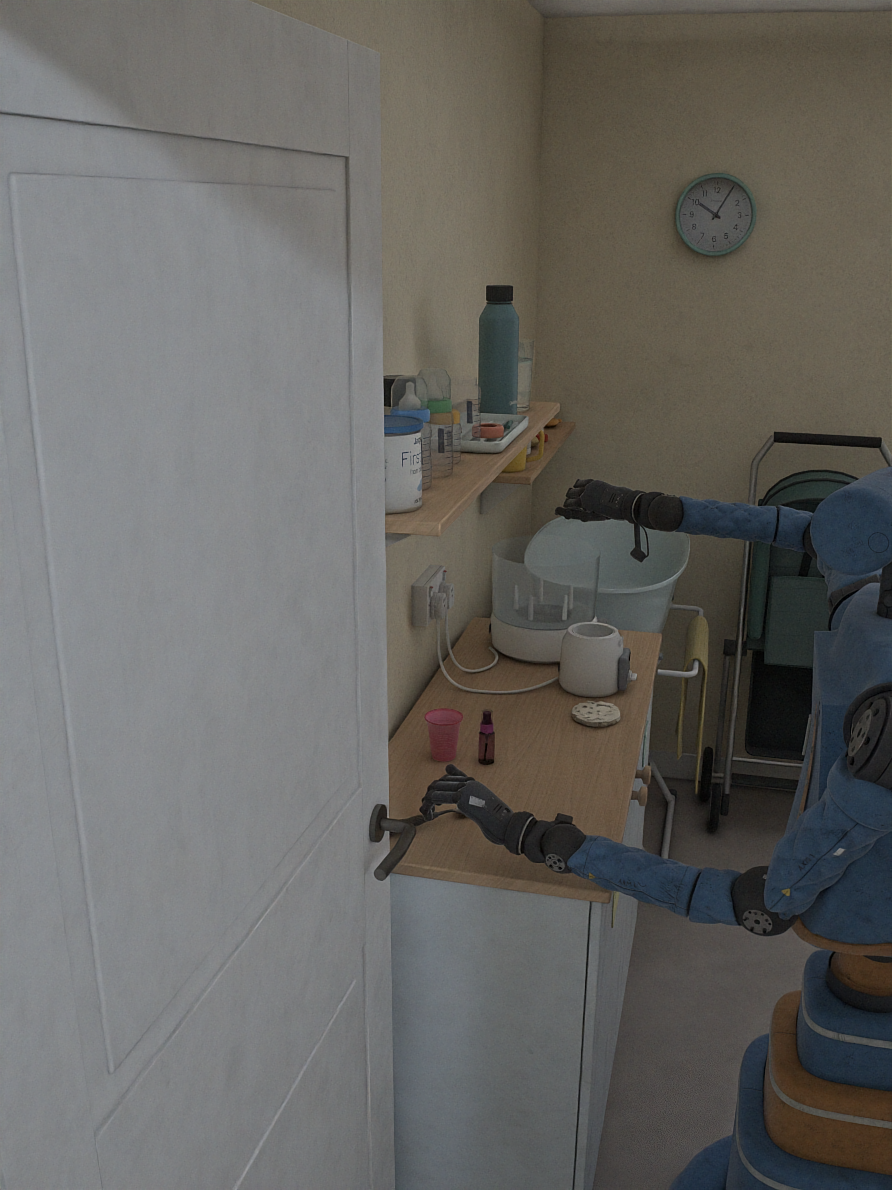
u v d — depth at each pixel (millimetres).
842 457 3364
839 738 1448
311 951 1334
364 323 1314
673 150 3218
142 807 922
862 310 3225
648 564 3453
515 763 2045
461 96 2351
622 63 3179
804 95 3090
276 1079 1260
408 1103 1887
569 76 3224
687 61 3136
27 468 742
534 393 3533
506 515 3235
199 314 938
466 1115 1865
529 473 2779
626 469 3536
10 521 723
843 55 3035
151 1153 983
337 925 1416
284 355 1110
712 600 3597
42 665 779
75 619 806
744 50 3092
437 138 2196
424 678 2448
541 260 3404
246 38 966
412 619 2302
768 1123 1726
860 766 1298
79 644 813
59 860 819
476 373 2705
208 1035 1078
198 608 986
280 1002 1252
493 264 2793
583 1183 1853
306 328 1156
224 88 938
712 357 3369
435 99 2159
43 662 779
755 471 3319
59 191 739
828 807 1373
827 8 2962
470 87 2420
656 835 3454
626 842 2155
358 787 1459
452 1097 1860
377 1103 1663
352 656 1395
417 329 2170
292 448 1150
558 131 3278
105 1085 907
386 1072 1695
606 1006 1993
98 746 850
